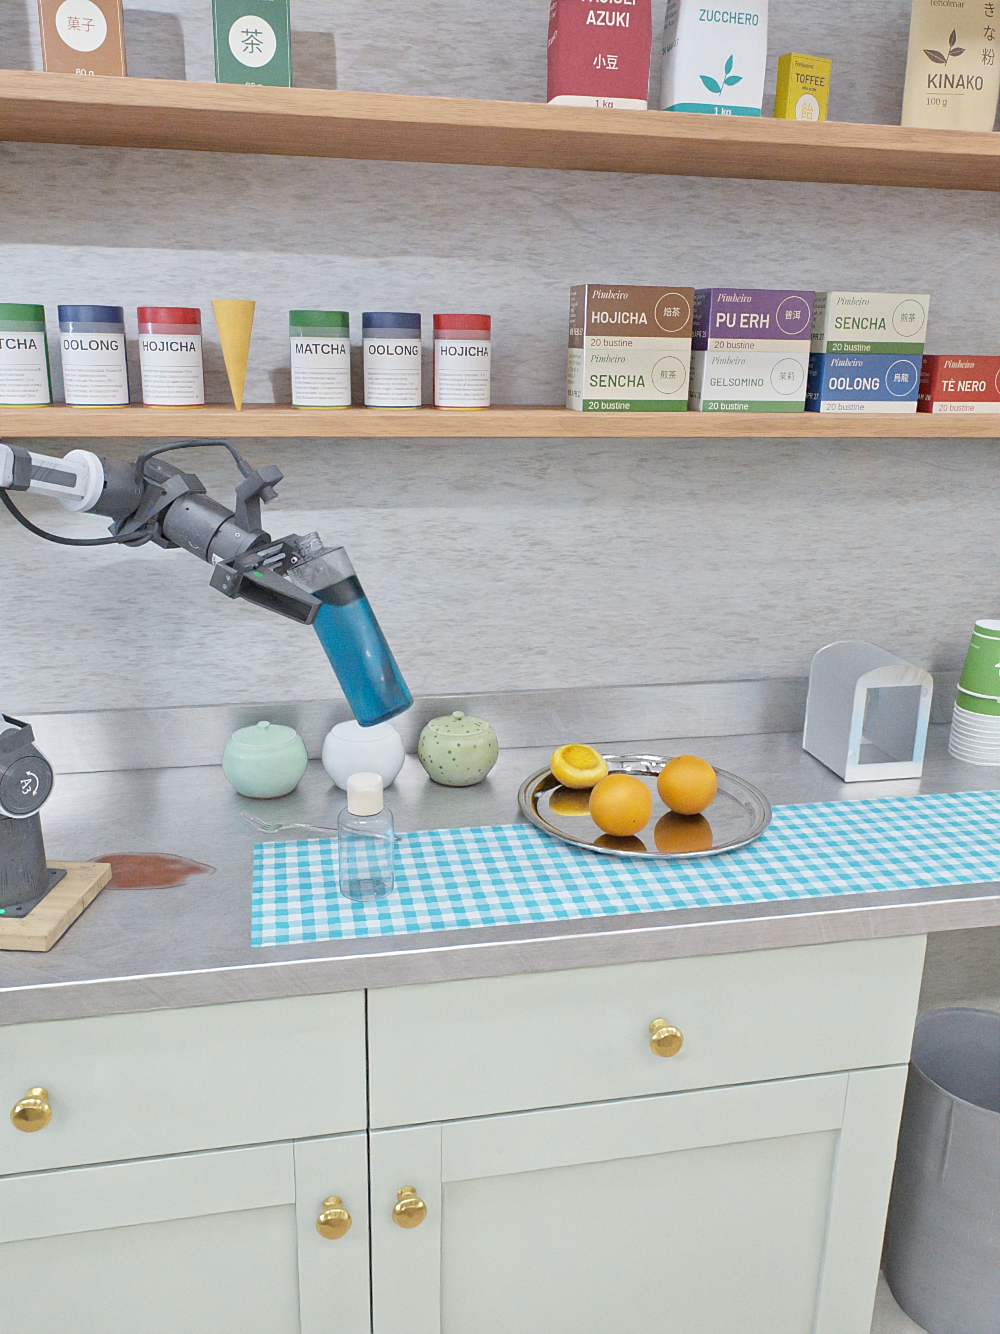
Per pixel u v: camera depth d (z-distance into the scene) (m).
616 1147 1.109
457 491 1.382
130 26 1.169
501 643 1.451
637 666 1.500
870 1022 1.130
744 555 1.486
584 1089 1.080
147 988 0.943
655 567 1.465
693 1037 1.089
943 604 1.570
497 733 1.469
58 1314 1.039
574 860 1.161
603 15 1.108
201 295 1.258
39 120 1.054
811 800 1.328
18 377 1.121
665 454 1.423
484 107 1.039
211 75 1.198
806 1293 1.231
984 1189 1.408
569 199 1.310
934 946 1.724
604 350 1.233
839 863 1.166
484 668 1.456
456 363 1.207
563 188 1.305
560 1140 1.092
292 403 1.209
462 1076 1.047
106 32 1.033
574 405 1.274
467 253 1.304
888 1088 1.160
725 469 1.446
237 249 1.252
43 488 0.972
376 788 1.046
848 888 1.112
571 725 1.487
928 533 1.533
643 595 1.473
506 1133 1.076
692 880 1.123
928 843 1.216
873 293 1.279
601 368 1.238
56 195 1.200
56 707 1.356
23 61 1.159
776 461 1.457
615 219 1.327
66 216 1.207
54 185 1.197
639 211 1.330
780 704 1.544
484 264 1.311
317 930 1.015
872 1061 1.145
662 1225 1.160
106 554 1.317
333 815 1.261
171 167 1.215
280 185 1.242
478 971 1.005
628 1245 1.159
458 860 1.156
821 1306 1.231
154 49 1.180
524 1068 1.059
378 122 1.033
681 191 1.334
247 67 1.073
